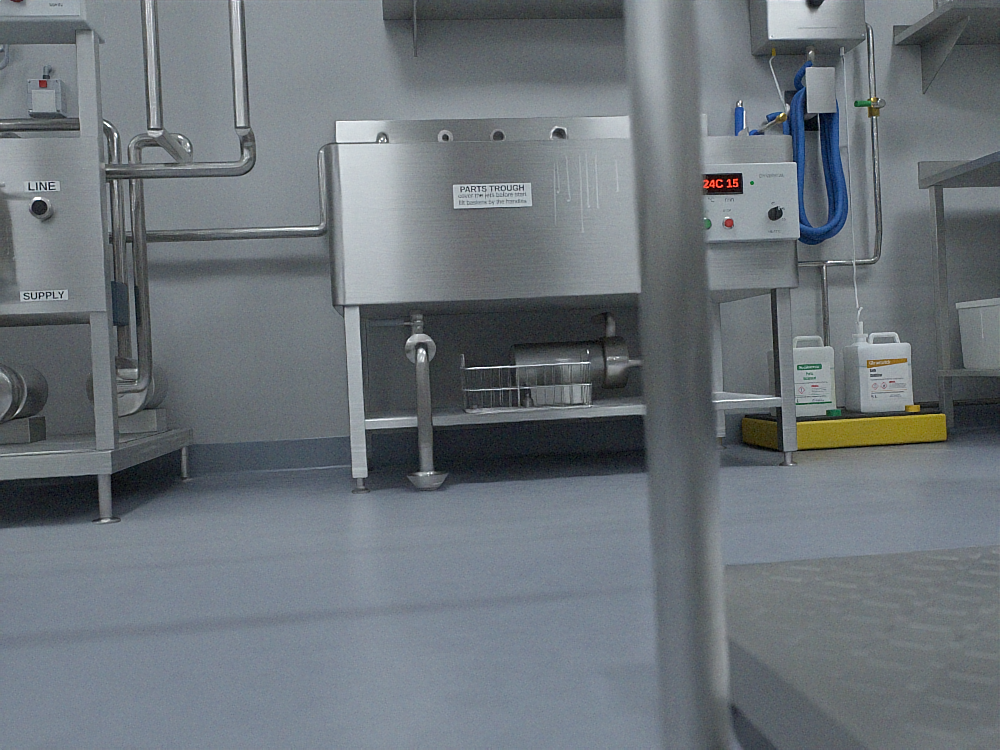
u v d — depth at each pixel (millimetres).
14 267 2060
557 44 3119
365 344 2905
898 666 627
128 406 2574
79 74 2083
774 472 2385
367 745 765
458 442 3078
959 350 3282
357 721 819
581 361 2600
